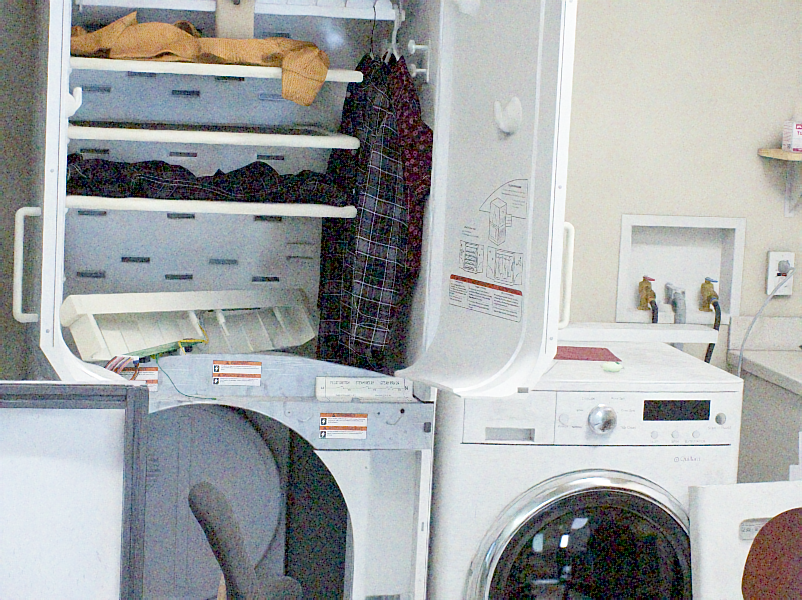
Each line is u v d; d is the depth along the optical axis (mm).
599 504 4533
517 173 4121
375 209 4354
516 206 4126
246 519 4996
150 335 4495
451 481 4523
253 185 4396
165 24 4402
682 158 5449
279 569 5051
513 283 4141
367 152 4484
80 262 4852
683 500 4627
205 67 4336
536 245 4075
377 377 4521
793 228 5540
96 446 1914
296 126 4877
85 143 4818
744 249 5518
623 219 5431
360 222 4340
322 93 4919
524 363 4077
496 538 4494
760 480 5320
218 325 4712
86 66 4285
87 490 1917
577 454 4552
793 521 4031
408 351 4615
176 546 4965
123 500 1891
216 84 4863
